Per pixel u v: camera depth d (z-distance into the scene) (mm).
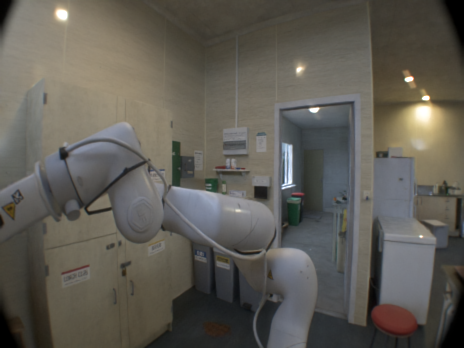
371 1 2379
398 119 6182
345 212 5387
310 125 8515
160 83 2749
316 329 2372
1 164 1387
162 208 346
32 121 1437
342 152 8553
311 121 7755
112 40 2171
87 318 1555
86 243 1571
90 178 298
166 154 2264
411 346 1919
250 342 2217
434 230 4447
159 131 2181
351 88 2450
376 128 6514
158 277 2182
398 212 3182
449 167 5445
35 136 1389
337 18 2510
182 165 3004
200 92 3443
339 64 2513
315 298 473
